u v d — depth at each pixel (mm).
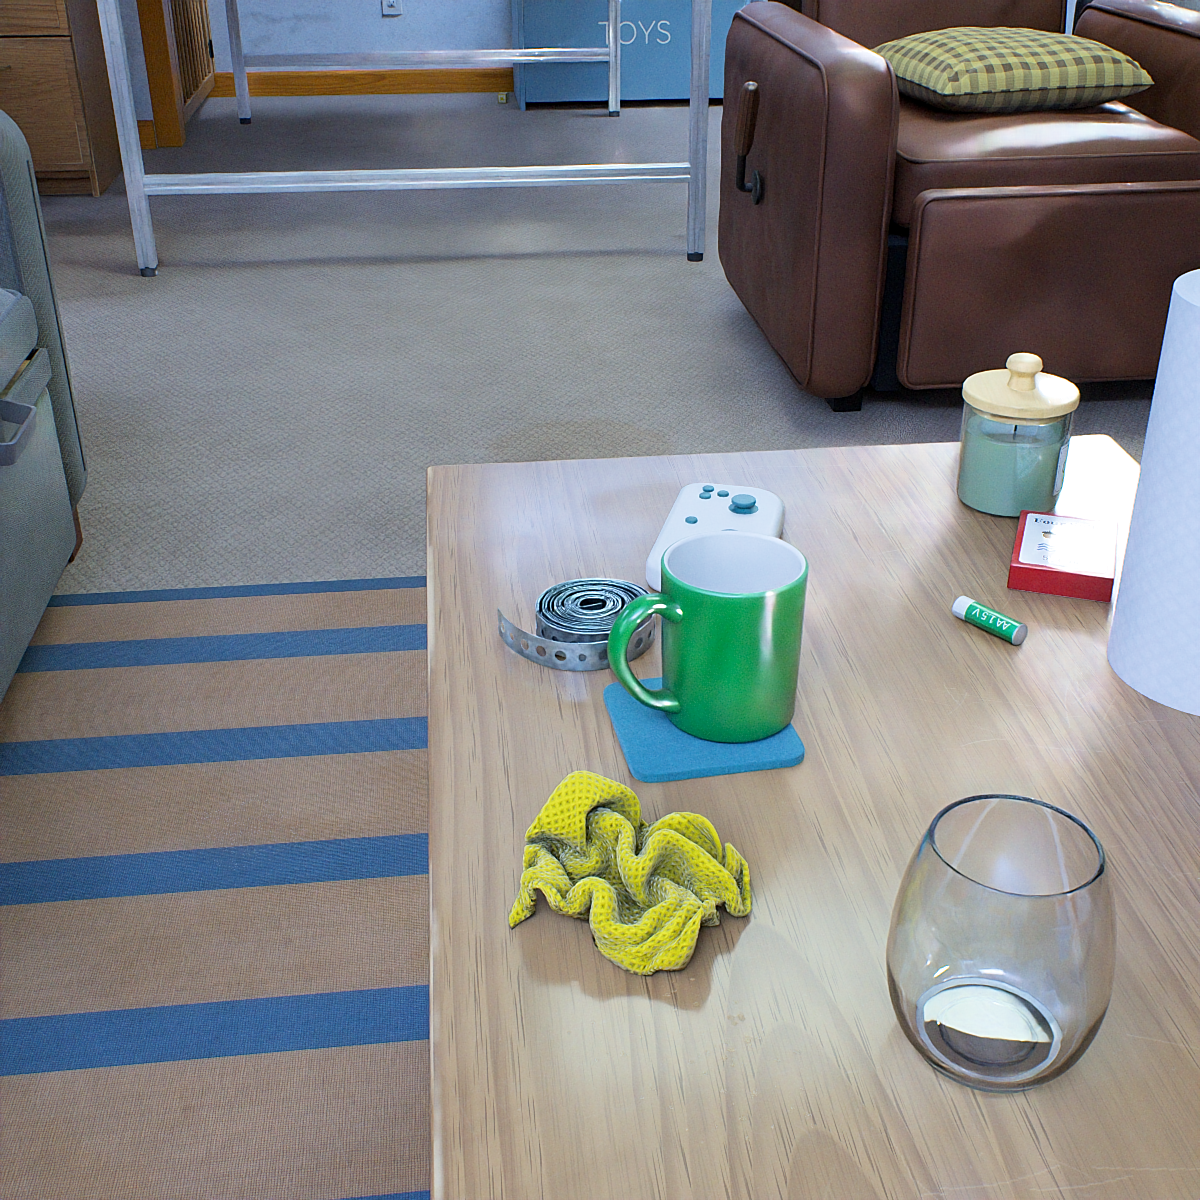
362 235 3643
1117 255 2320
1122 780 791
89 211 3864
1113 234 2306
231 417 2546
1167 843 743
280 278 3307
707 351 2850
